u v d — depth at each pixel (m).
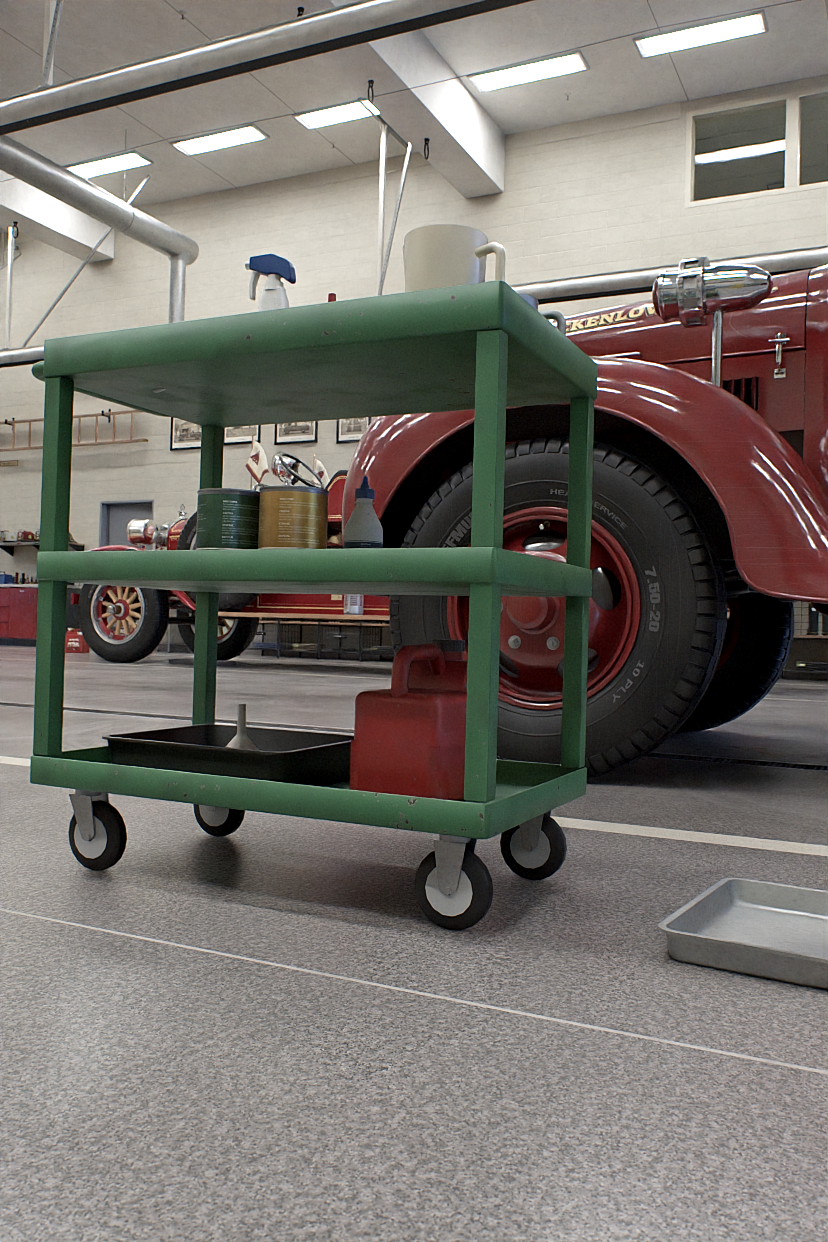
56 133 12.624
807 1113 0.859
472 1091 0.885
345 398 1.722
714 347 2.787
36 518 15.529
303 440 13.489
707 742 3.922
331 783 1.665
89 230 14.543
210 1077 0.897
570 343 1.550
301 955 1.239
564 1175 0.751
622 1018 1.064
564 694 1.665
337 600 9.191
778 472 2.533
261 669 9.334
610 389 2.686
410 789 1.450
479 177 11.976
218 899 1.481
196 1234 0.664
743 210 11.141
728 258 10.355
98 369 1.580
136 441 14.574
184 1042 0.971
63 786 1.591
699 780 2.866
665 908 1.502
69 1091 0.861
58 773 1.595
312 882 1.596
